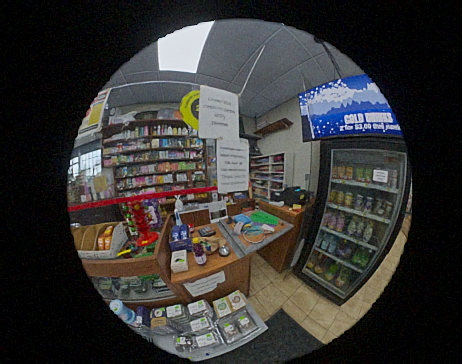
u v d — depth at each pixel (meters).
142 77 0.516
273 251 1.191
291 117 1.562
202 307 0.388
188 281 0.419
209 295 0.538
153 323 0.175
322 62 0.421
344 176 0.637
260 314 0.609
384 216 0.297
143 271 0.278
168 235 0.597
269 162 1.942
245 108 1.942
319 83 0.819
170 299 0.362
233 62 0.725
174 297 0.382
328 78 0.639
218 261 0.541
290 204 1.050
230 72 0.910
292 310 0.586
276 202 1.109
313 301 0.609
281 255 1.065
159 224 0.571
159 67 0.502
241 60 0.693
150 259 0.299
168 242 0.560
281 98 1.469
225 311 0.438
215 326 0.371
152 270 0.303
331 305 0.466
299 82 0.947
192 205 2.003
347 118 0.392
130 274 0.237
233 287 0.657
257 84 1.166
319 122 0.595
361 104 0.253
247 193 2.700
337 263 0.637
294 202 1.000
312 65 0.542
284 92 1.277
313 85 0.912
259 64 0.747
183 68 0.677
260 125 2.037
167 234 0.580
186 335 0.249
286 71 0.796
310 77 0.770
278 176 1.825
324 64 0.437
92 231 0.207
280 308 0.641
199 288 0.480
